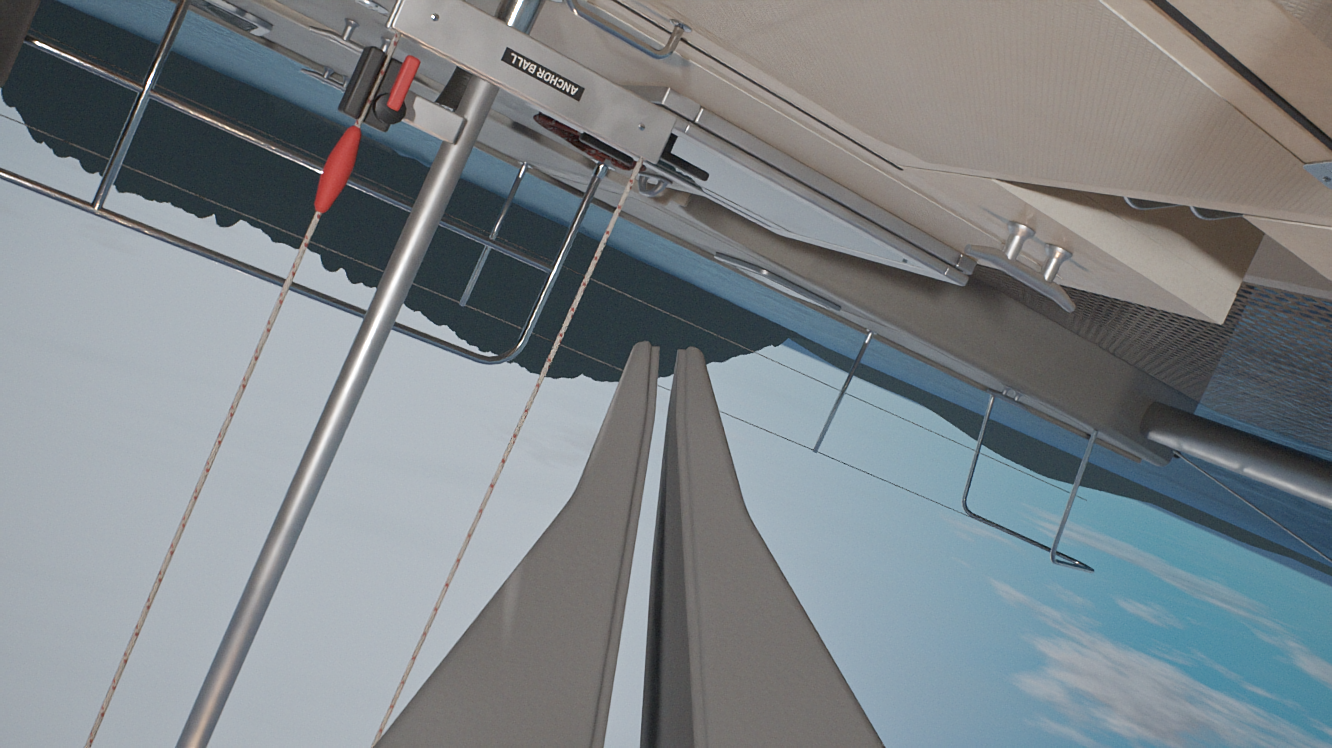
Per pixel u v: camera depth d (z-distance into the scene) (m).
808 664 0.099
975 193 1.207
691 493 0.115
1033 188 1.136
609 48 1.326
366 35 2.406
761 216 2.115
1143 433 5.167
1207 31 0.565
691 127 1.434
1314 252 0.852
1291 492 4.488
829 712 0.095
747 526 0.112
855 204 1.562
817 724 0.094
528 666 0.095
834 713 0.095
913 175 1.263
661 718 0.115
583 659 0.096
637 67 1.366
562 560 0.105
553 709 0.092
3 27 2.157
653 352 0.133
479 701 0.091
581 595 0.102
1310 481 4.370
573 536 0.107
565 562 0.105
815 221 2.035
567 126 2.135
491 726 0.090
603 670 0.096
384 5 1.822
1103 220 1.185
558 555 0.105
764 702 0.095
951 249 1.649
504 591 0.101
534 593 0.101
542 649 0.096
